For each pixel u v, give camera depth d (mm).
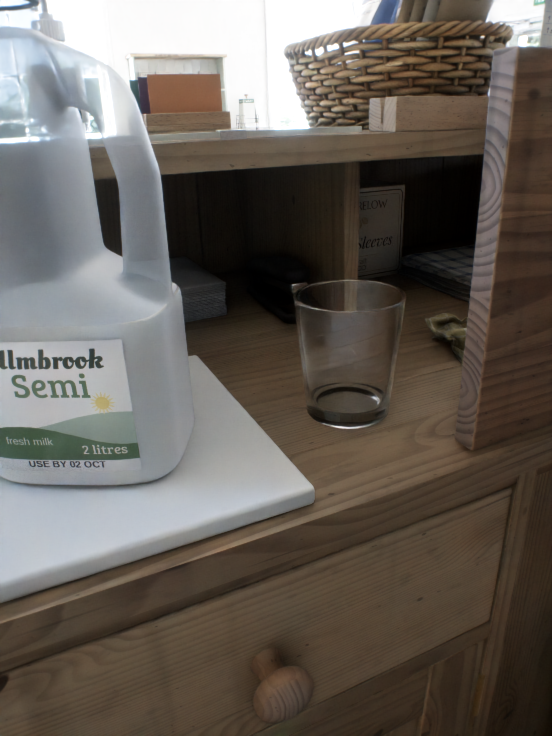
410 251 910
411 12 595
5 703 276
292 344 550
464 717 495
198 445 360
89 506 305
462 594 417
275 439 388
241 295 709
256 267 666
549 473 431
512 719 568
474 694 487
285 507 311
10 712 279
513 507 404
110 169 409
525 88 280
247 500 306
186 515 296
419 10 591
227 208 792
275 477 325
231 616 321
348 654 383
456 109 528
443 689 459
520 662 527
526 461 376
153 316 290
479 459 357
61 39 607
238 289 735
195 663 322
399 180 896
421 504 344
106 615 272
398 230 760
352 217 567
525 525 419
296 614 345
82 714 300
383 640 394
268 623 337
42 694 283
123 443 304
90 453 306
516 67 274
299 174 632
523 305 336
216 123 650
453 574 402
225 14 5422
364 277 760
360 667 394
